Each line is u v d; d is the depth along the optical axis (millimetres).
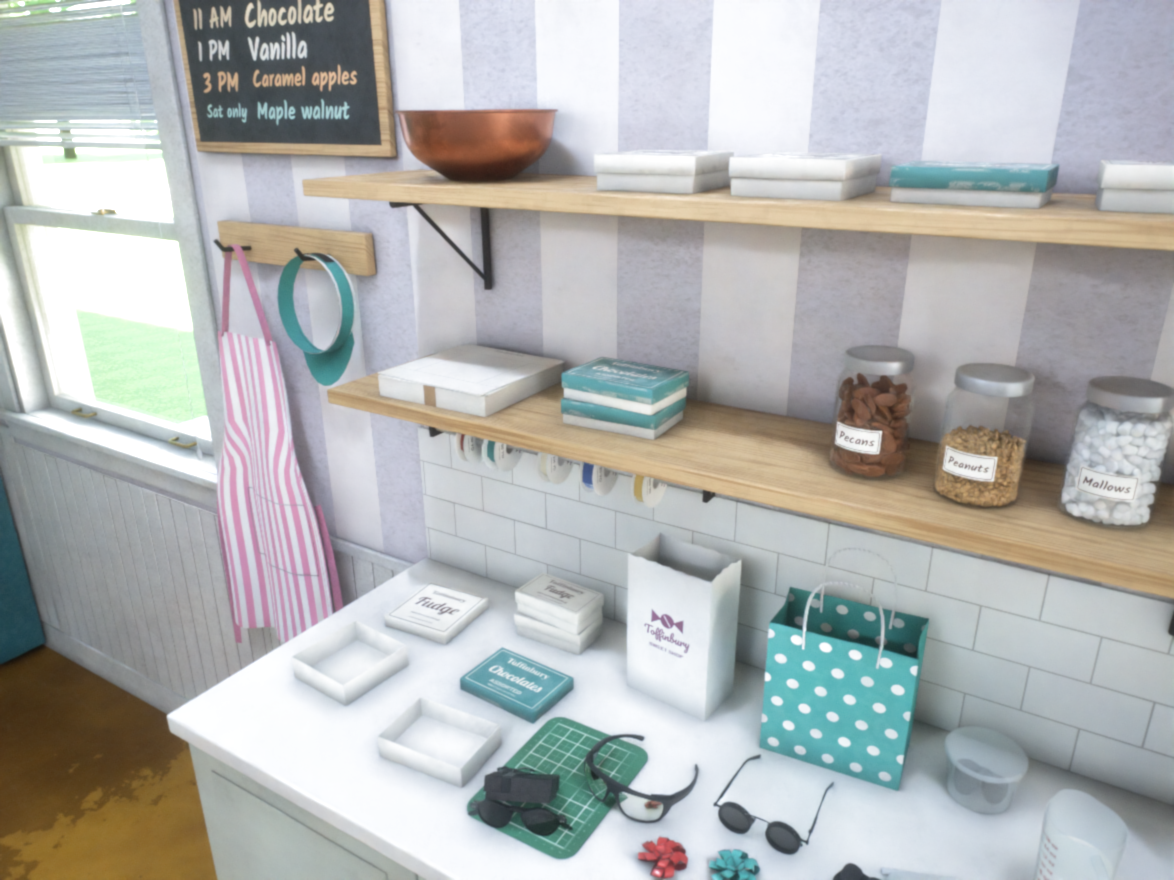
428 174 1429
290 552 2027
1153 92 972
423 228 1600
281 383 1855
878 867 1102
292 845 1334
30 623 3055
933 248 1144
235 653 2441
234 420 1987
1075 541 938
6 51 2181
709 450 1194
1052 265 1077
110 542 2637
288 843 1339
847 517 1034
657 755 1295
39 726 2736
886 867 1102
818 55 1146
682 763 1279
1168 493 1051
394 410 1396
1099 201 877
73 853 2266
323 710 1398
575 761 1281
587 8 1297
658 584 1342
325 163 1681
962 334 1158
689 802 1207
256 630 2342
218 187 1871
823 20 1130
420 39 1474
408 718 1351
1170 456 1073
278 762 1288
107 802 2432
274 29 1617
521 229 1485
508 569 1748
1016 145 1058
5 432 2775
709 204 1005
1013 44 1027
